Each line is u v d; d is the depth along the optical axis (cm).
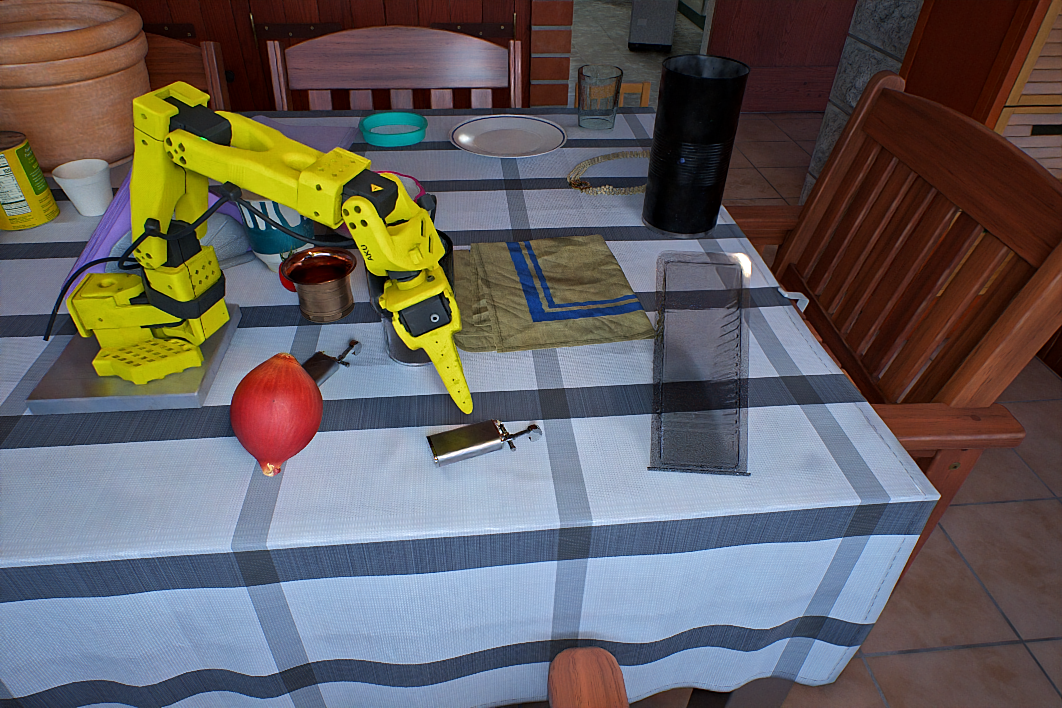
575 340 67.8
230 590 50.7
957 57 168.1
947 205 90.5
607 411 59.9
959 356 84.7
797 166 306.1
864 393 100.3
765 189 285.5
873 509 53.1
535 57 194.4
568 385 62.6
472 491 52.1
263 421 50.1
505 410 59.7
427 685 61.0
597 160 104.9
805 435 57.9
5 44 82.2
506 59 125.8
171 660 55.8
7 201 81.8
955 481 87.2
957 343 85.3
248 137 48.9
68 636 52.7
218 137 47.7
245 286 75.0
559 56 195.0
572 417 59.1
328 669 59.7
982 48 160.0
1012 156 80.7
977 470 159.8
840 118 232.1
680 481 53.4
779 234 126.8
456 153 107.1
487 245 81.9
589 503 51.5
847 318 107.8
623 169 103.2
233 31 184.3
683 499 52.0
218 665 57.5
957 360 84.9
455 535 49.5
